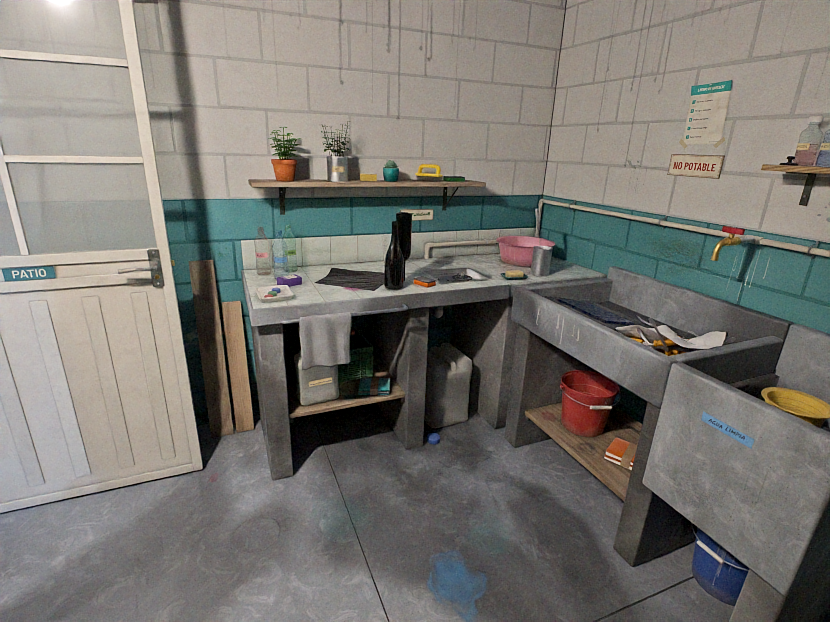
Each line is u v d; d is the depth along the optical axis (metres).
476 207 2.694
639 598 1.587
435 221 2.622
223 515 1.887
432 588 1.600
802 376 1.588
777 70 1.601
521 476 2.168
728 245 1.645
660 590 1.619
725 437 1.281
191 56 1.937
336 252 2.448
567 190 2.635
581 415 2.060
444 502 1.995
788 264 1.634
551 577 1.657
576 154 2.541
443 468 2.207
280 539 1.781
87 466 1.923
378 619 1.491
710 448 1.326
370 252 2.521
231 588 1.578
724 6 1.742
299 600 1.544
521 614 1.521
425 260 2.605
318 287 2.055
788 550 1.156
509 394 2.357
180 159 2.045
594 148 2.415
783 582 1.175
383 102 2.297
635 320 2.062
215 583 1.594
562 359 2.288
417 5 2.209
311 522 1.867
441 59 2.337
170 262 1.793
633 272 2.241
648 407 1.558
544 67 2.567
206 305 2.243
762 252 1.710
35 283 1.639
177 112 1.982
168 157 2.025
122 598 1.529
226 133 2.079
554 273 2.415
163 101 1.951
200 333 2.257
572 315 1.813
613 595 1.595
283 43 2.049
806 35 1.512
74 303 1.717
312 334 1.819
